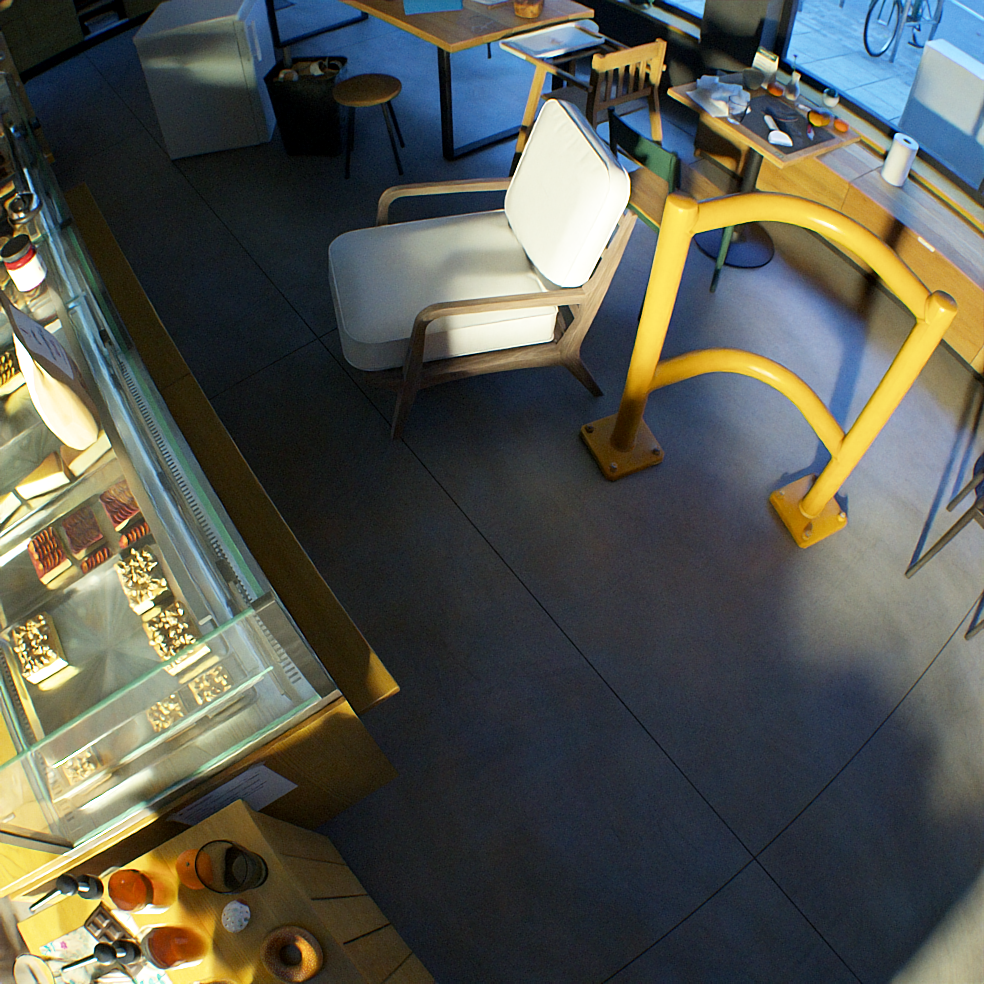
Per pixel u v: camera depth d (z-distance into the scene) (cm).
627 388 221.6
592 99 256.0
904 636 211.4
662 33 351.8
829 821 182.8
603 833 186.9
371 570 230.8
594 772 196.4
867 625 214.4
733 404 261.0
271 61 351.0
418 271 231.1
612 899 176.7
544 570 229.4
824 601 219.8
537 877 181.2
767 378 220.6
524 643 217.3
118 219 333.4
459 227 243.7
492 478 246.9
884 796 184.6
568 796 193.1
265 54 336.1
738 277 296.6
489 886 180.3
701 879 177.7
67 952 93.8
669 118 366.9
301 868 121.6
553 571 229.1
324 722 123.5
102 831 104.8
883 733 195.2
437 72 396.6
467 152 343.0
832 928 164.8
